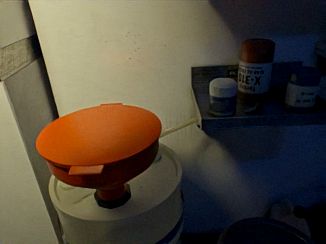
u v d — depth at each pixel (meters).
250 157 1.054
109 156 0.489
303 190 1.143
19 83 0.742
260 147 1.032
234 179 1.107
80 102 0.928
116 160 0.485
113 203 0.643
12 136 0.736
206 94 0.891
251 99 0.794
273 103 0.804
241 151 1.040
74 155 0.492
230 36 0.831
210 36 0.830
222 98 0.708
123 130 0.558
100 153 0.493
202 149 1.032
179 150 1.032
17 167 0.787
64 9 0.785
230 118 0.688
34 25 0.848
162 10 0.791
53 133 0.567
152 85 0.903
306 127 0.993
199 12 0.796
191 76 0.883
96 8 0.786
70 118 0.625
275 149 1.038
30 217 0.886
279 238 0.814
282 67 0.873
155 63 0.867
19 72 0.745
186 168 1.075
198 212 1.194
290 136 1.011
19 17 0.760
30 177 0.805
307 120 0.695
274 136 1.010
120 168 0.507
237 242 0.809
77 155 0.491
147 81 0.896
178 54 0.855
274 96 0.837
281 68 0.875
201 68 0.870
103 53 0.849
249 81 0.772
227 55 0.859
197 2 0.783
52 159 0.496
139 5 0.784
